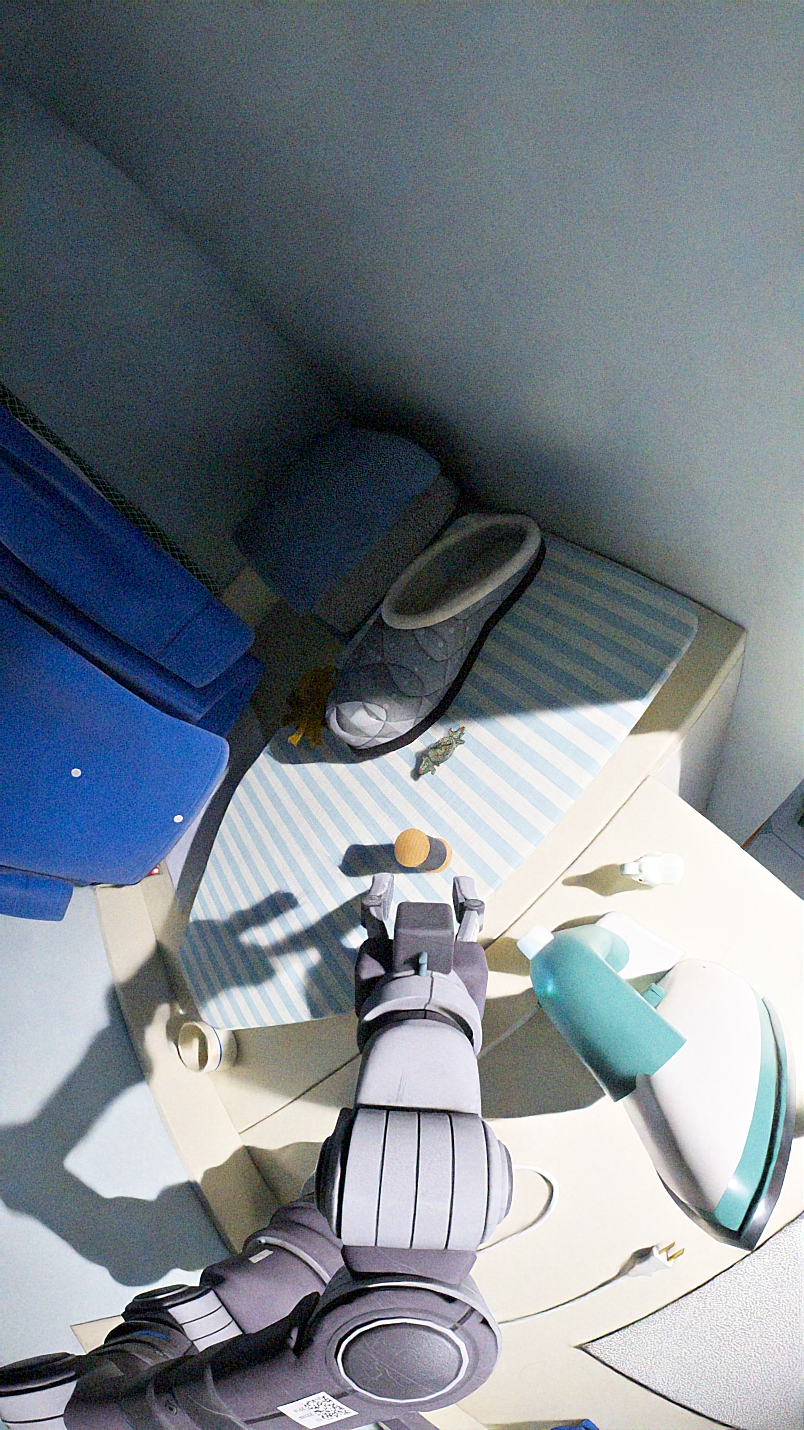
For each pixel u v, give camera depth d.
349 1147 0.078
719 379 0.191
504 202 0.172
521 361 0.308
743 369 0.172
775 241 0.094
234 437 0.596
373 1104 0.102
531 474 0.456
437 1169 0.072
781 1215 0.129
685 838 0.331
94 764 0.390
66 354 0.393
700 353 0.186
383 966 0.169
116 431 0.494
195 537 0.647
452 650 0.382
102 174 0.255
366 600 0.525
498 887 0.329
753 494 0.243
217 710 0.476
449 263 0.250
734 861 0.302
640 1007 0.150
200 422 0.555
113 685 0.355
